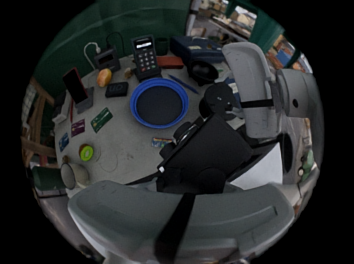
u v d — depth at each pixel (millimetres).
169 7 237
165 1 183
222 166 105
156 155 298
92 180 245
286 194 154
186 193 84
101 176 256
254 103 140
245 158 94
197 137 122
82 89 248
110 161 274
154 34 432
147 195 80
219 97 295
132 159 286
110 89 310
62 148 245
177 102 347
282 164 377
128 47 452
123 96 334
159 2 185
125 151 289
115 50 260
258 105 134
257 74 109
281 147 413
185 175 125
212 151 113
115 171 268
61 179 159
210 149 114
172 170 126
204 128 119
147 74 332
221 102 291
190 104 355
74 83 210
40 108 150
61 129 263
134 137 303
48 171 109
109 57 271
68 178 186
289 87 61
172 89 359
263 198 51
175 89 351
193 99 362
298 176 1234
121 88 315
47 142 374
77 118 289
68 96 282
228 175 103
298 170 1223
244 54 100
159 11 258
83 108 291
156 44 345
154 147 303
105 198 63
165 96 346
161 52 392
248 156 92
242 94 153
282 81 75
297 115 68
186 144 128
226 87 314
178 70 395
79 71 375
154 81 341
